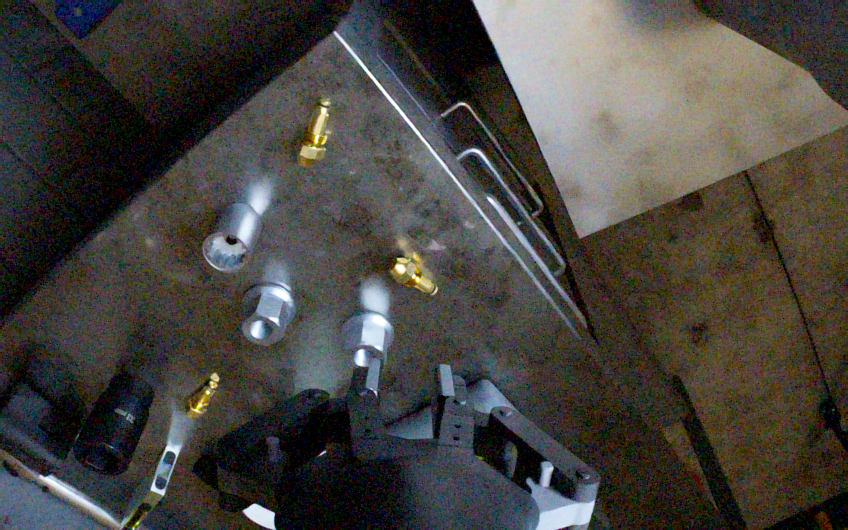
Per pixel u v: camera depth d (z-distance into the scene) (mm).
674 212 1476
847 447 1739
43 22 1206
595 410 587
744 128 592
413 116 433
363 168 443
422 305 515
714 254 1545
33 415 574
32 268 895
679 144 606
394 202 459
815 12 328
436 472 146
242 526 727
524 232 847
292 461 218
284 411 220
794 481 2153
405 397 580
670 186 634
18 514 650
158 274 503
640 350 1524
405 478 142
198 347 550
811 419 1935
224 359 557
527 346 539
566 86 576
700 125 593
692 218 1484
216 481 635
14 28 1116
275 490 180
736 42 541
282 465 197
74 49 1259
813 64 352
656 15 532
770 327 1689
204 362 561
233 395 585
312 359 554
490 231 471
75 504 646
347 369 560
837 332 1700
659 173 626
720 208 1465
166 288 511
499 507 143
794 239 1511
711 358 1762
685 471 681
